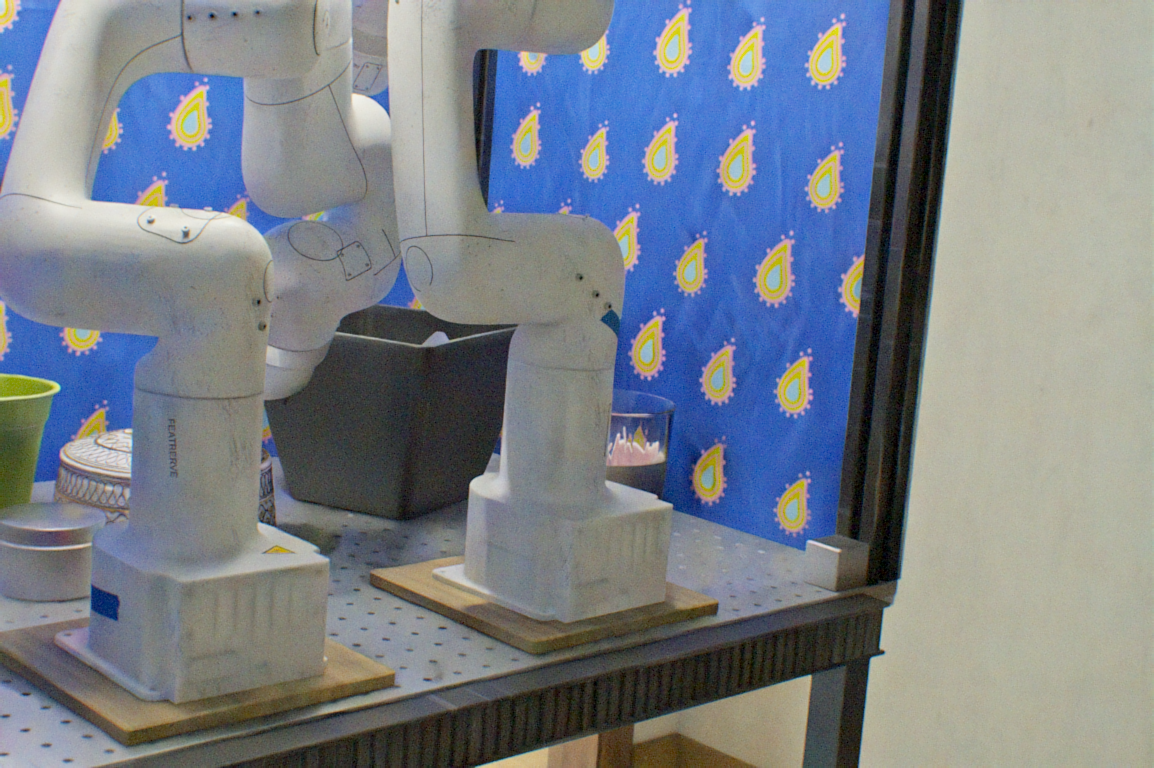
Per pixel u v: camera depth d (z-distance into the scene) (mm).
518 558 1235
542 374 1245
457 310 1190
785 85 1500
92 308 1036
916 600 2403
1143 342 2133
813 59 1476
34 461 1407
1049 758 2260
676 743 2745
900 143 1377
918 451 2388
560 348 1241
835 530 1484
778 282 1517
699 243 1584
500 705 1106
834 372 1476
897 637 2430
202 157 1607
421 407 1452
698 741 2723
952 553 2355
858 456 1415
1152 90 2107
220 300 1026
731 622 1297
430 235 1176
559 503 1251
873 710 2467
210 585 1010
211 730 1003
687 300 1599
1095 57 2161
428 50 1173
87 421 1571
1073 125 2188
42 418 1397
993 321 2289
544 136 1733
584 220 1253
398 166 1199
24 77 1476
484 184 1794
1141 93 2118
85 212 1042
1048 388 2234
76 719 1004
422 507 1513
